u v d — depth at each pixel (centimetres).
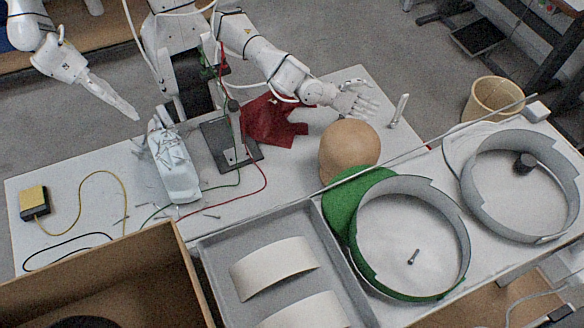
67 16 261.9
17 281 48.7
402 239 66.9
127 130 239.2
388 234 67.3
